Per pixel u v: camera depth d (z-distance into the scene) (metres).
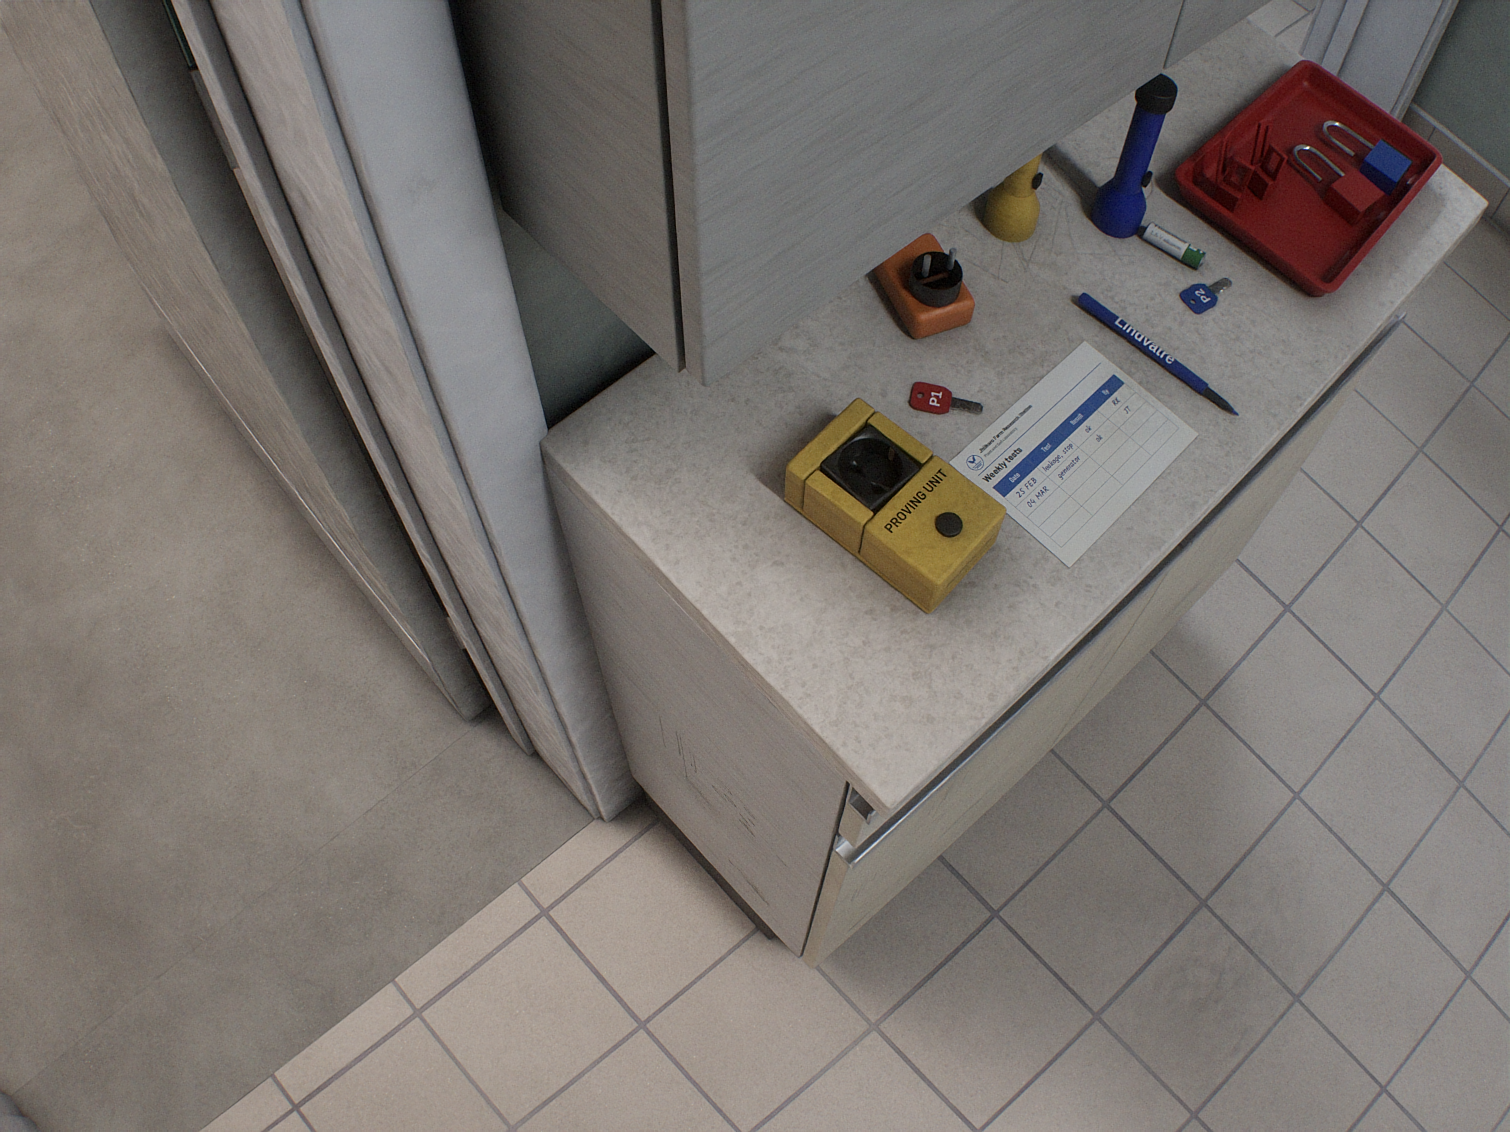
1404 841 1.541
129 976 1.479
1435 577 1.718
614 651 1.085
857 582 0.785
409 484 1.007
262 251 0.826
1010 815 1.578
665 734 1.144
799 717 0.751
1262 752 1.606
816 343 0.865
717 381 0.852
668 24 0.412
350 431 1.044
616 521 0.806
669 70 0.433
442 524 0.994
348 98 0.511
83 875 1.539
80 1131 1.380
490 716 1.645
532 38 0.496
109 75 0.685
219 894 1.534
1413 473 1.798
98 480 1.817
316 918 1.522
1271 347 0.865
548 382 0.836
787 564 0.791
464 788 1.601
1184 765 1.601
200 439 1.845
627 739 1.347
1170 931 1.503
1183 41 0.697
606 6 0.432
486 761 1.618
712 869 1.495
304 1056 1.441
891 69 0.509
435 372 0.703
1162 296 0.885
